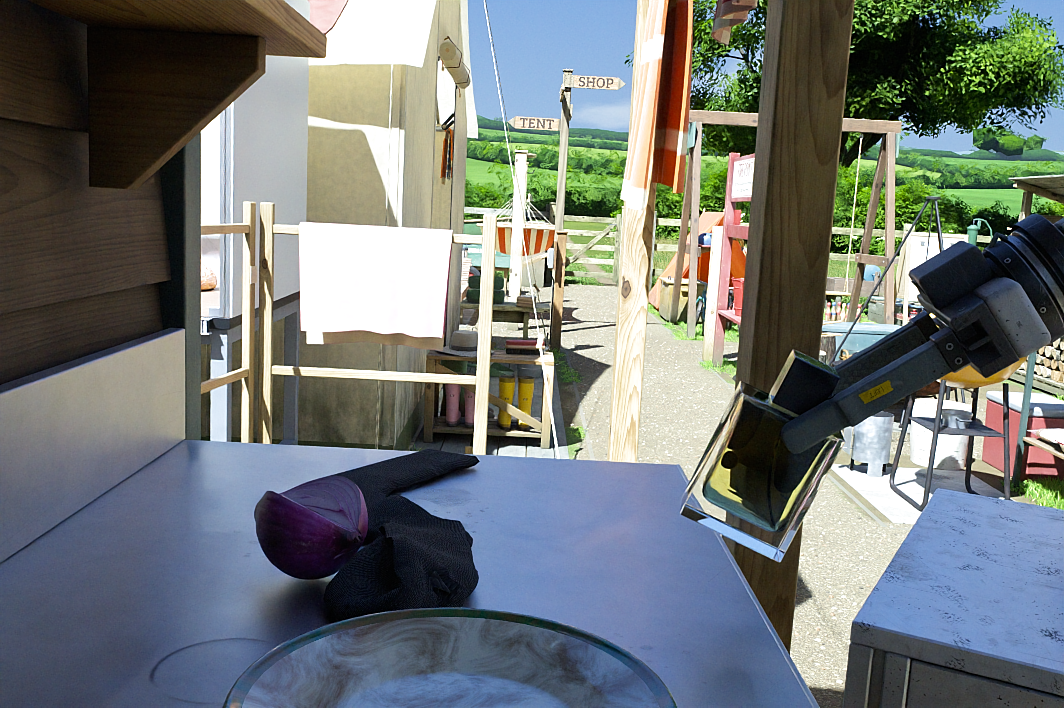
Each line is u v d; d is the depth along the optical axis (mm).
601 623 589
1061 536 890
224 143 2676
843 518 3877
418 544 598
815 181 976
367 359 3992
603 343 8605
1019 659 629
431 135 4905
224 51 747
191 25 717
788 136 969
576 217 15004
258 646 535
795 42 955
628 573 673
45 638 531
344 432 4034
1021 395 4855
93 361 752
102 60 747
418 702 470
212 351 2770
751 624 599
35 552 653
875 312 11459
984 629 673
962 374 3912
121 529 705
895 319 10829
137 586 607
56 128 739
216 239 3676
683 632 583
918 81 24979
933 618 688
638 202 2051
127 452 825
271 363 2387
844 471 4596
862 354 599
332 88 3822
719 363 7605
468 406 4710
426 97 4529
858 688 678
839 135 970
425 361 5120
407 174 3990
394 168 3873
